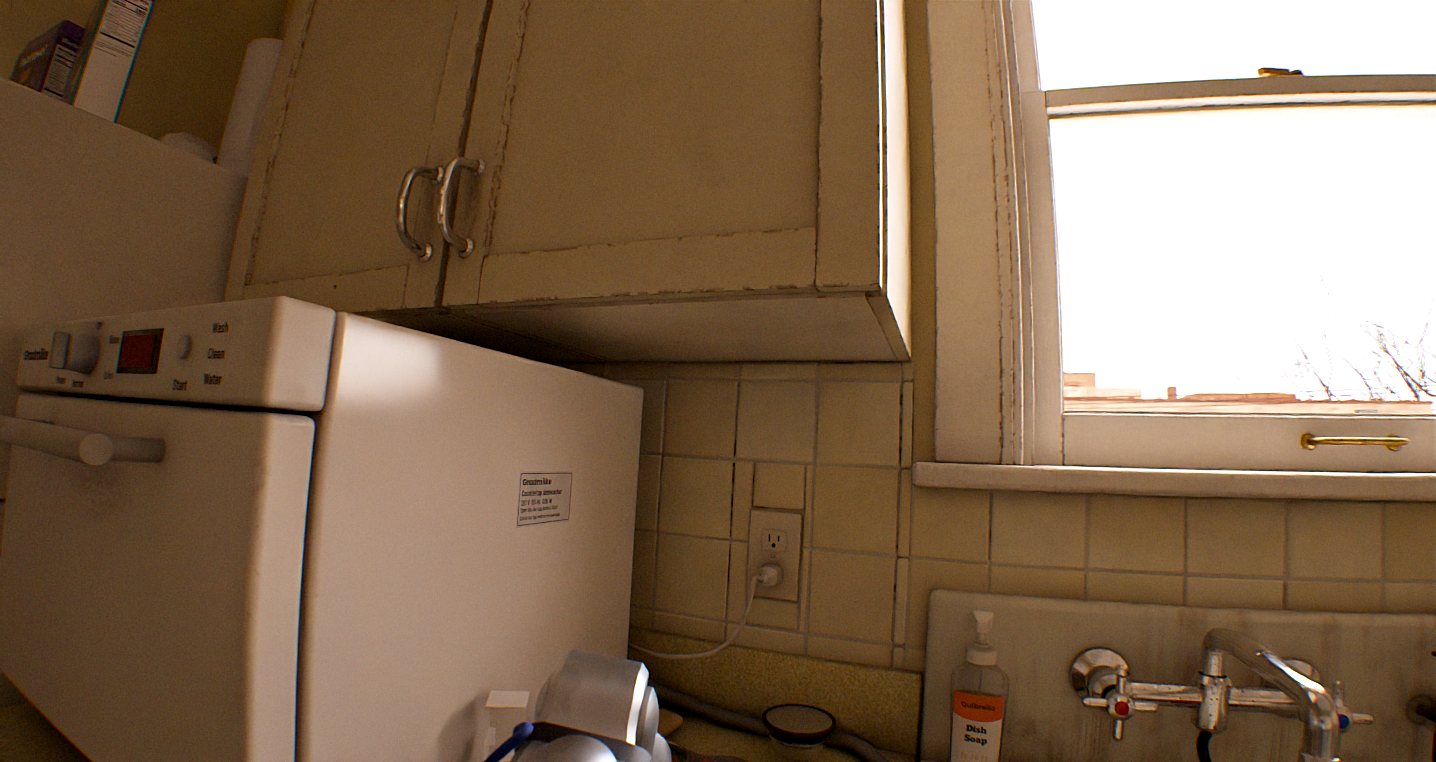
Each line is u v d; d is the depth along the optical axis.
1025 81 0.899
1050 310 0.805
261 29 1.450
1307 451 0.665
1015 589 0.681
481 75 0.639
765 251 0.487
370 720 0.400
